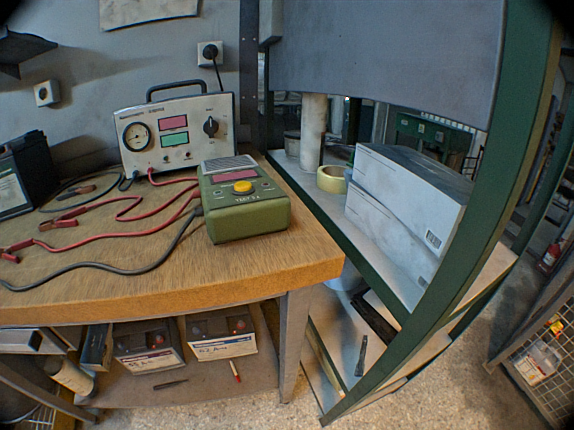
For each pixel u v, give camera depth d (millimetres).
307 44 361
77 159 525
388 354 288
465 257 163
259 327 926
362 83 258
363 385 363
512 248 338
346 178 460
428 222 241
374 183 345
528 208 2464
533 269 1296
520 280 1214
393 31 175
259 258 259
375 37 203
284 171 642
